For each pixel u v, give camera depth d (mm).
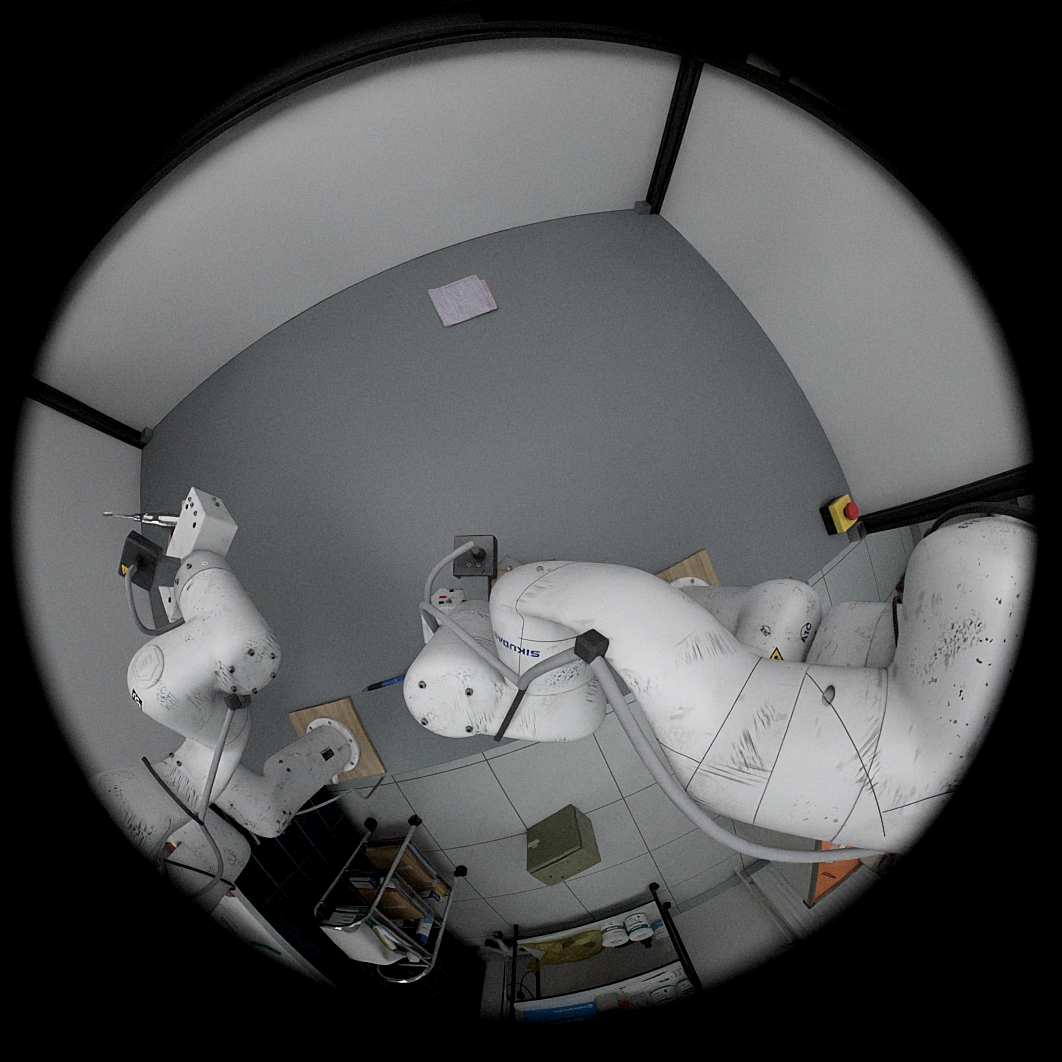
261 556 620
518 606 199
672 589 175
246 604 234
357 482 645
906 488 445
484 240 766
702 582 579
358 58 166
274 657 225
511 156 540
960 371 219
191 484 656
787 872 468
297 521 633
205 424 687
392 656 584
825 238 374
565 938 815
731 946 483
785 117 221
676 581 580
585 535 620
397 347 701
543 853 910
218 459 666
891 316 329
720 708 117
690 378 677
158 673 138
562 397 670
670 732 121
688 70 261
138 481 656
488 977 667
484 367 686
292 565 616
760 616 307
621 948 754
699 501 628
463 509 632
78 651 272
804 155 263
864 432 529
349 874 729
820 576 1312
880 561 1308
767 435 652
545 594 189
